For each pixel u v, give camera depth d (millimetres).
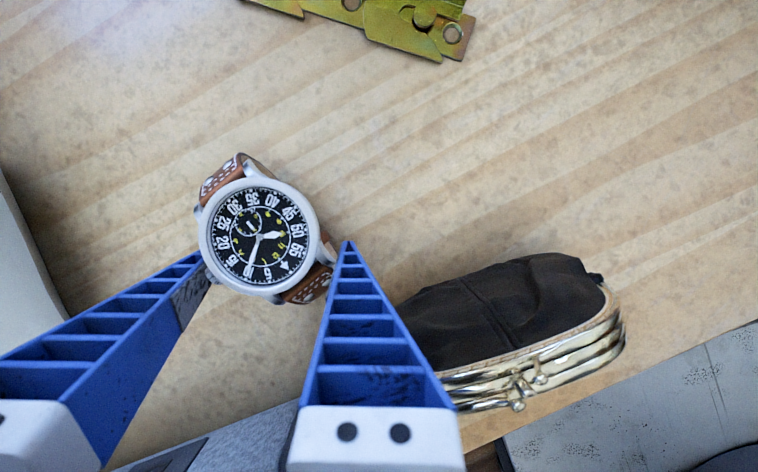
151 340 118
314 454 74
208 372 214
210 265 143
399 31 185
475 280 178
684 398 333
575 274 156
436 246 201
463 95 192
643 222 197
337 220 201
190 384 215
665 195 195
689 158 192
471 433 214
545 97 191
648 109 190
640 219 196
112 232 206
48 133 201
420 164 197
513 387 122
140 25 193
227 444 182
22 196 205
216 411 217
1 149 202
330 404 99
